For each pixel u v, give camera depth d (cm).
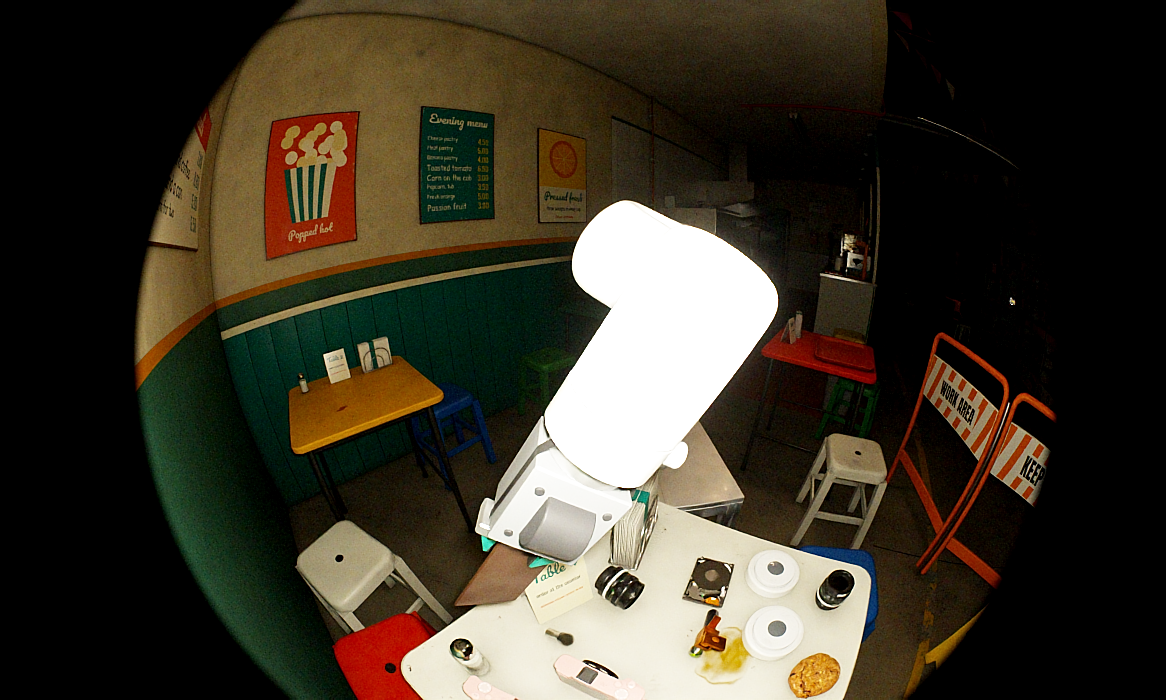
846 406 216.3
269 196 95.9
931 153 476.5
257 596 35.8
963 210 466.0
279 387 121.5
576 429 17.3
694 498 77.6
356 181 132.7
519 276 234.0
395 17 101.7
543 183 228.8
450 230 185.7
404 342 178.1
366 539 78.8
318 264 129.4
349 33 86.9
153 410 19.2
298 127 94.0
